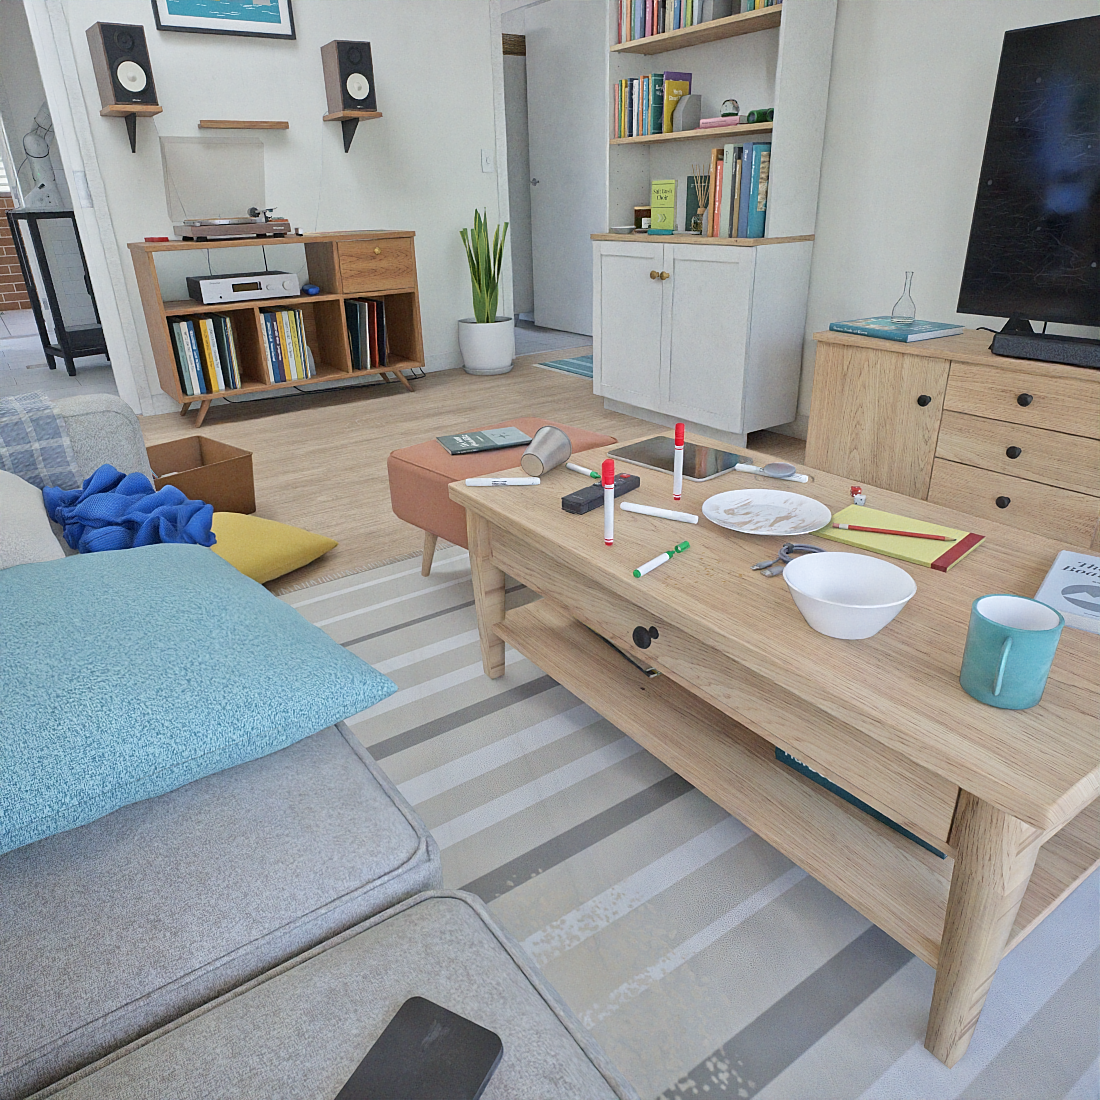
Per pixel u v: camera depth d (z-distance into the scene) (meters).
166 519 1.238
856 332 2.463
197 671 0.702
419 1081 0.465
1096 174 1.984
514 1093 0.468
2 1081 0.506
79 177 3.474
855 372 2.456
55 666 0.668
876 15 2.553
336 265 3.715
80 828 0.674
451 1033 0.491
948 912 0.847
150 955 0.569
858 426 2.495
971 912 0.822
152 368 3.827
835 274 2.904
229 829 0.670
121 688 0.662
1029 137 2.084
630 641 1.225
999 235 2.203
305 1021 0.510
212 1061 0.490
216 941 0.586
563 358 4.905
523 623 1.617
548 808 1.314
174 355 3.583
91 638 0.710
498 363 4.496
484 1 4.161
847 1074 0.908
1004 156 2.143
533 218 5.793
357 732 1.516
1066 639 0.950
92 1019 0.540
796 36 2.576
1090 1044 0.931
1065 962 1.029
